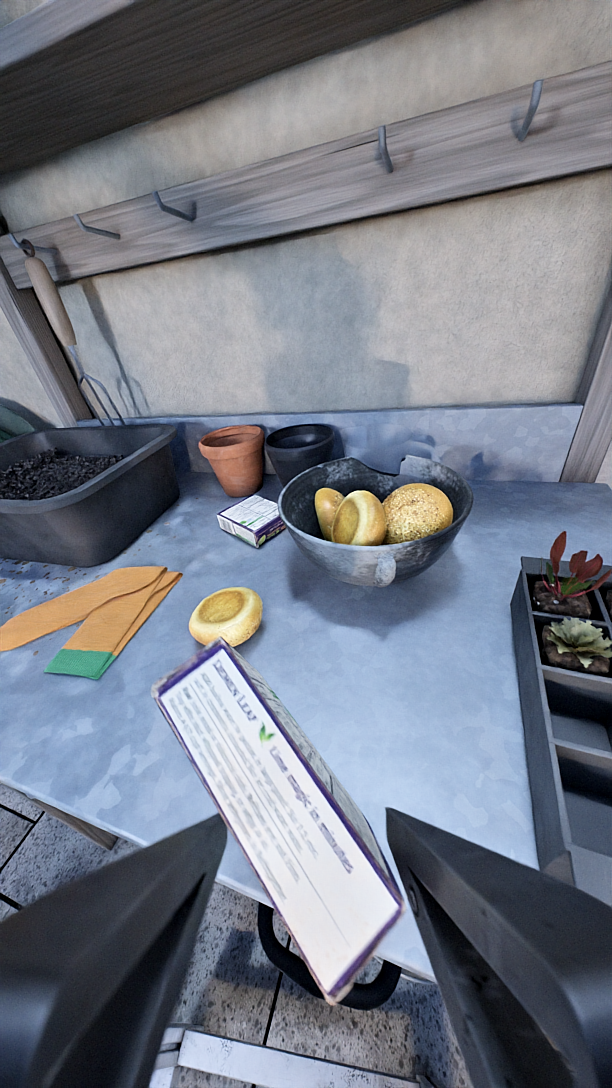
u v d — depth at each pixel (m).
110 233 0.515
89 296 0.645
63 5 0.294
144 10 0.291
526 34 0.348
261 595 0.413
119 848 0.965
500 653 0.314
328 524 0.383
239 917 0.828
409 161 0.392
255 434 0.620
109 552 0.500
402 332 0.528
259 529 0.476
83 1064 0.064
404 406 0.589
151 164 0.502
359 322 0.537
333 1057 0.664
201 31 0.324
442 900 0.078
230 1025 0.707
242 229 0.477
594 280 0.434
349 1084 0.563
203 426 0.666
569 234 0.418
